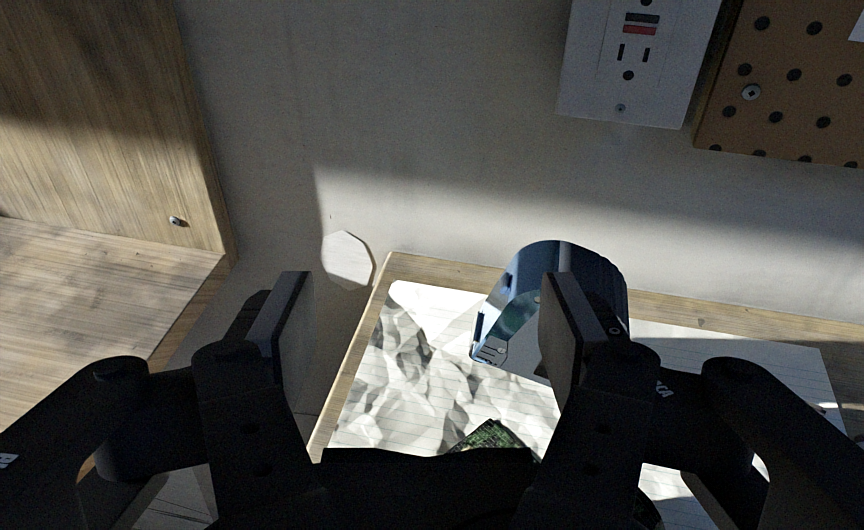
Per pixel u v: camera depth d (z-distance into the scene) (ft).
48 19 1.331
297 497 0.229
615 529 0.213
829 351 1.408
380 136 1.428
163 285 1.610
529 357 1.222
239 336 0.417
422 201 1.529
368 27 1.258
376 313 1.471
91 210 1.717
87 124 1.508
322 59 1.328
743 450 0.348
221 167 1.595
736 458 0.350
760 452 0.305
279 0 1.260
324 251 1.716
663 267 1.505
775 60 1.057
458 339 1.411
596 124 1.293
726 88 1.107
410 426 1.235
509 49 1.226
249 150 1.538
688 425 0.351
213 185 1.587
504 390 1.306
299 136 1.477
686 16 0.972
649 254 1.488
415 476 0.276
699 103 1.200
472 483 0.272
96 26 1.317
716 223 1.390
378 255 1.685
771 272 1.447
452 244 1.602
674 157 1.305
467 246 1.595
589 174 1.377
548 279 0.482
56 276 1.626
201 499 3.103
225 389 0.331
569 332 0.410
